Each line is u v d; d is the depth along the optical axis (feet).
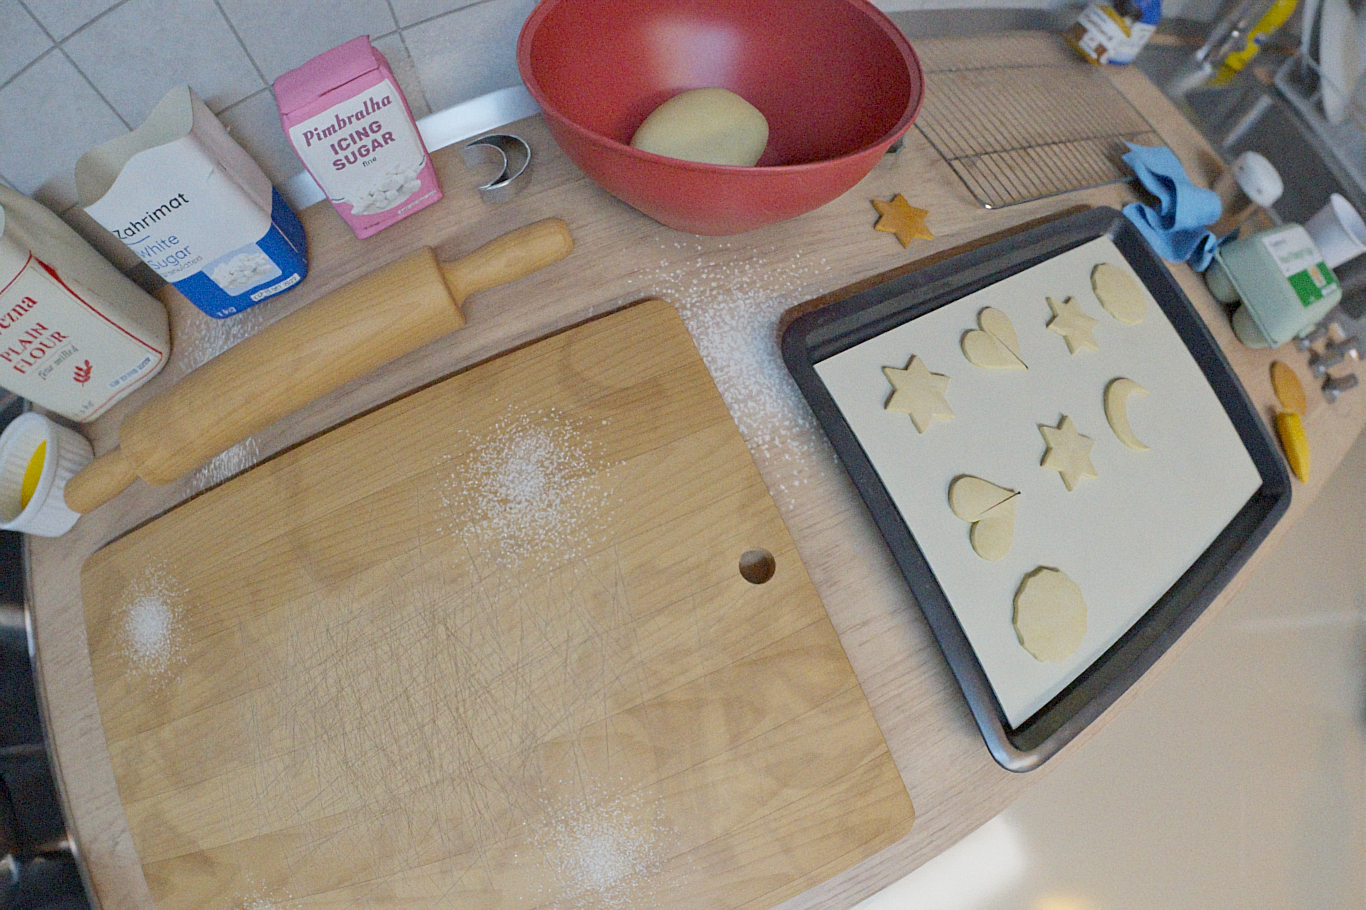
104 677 0.810
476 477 0.959
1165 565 0.964
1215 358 1.083
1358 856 1.164
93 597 0.857
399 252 1.163
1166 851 1.272
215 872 0.720
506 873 0.765
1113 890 1.245
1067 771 1.375
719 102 1.061
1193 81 1.611
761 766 0.829
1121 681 0.846
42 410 1.035
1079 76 1.419
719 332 1.112
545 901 0.753
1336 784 1.281
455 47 1.065
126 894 0.717
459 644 0.875
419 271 0.935
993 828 1.331
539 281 1.140
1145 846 1.284
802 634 0.893
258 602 0.878
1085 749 1.393
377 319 0.929
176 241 0.841
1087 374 1.093
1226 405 1.088
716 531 0.941
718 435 0.991
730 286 1.145
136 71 0.705
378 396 1.057
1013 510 0.978
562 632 0.886
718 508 0.953
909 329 1.105
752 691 0.865
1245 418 1.048
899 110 0.903
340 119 0.870
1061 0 1.500
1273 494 0.996
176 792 0.759
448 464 0.964
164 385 1.059
